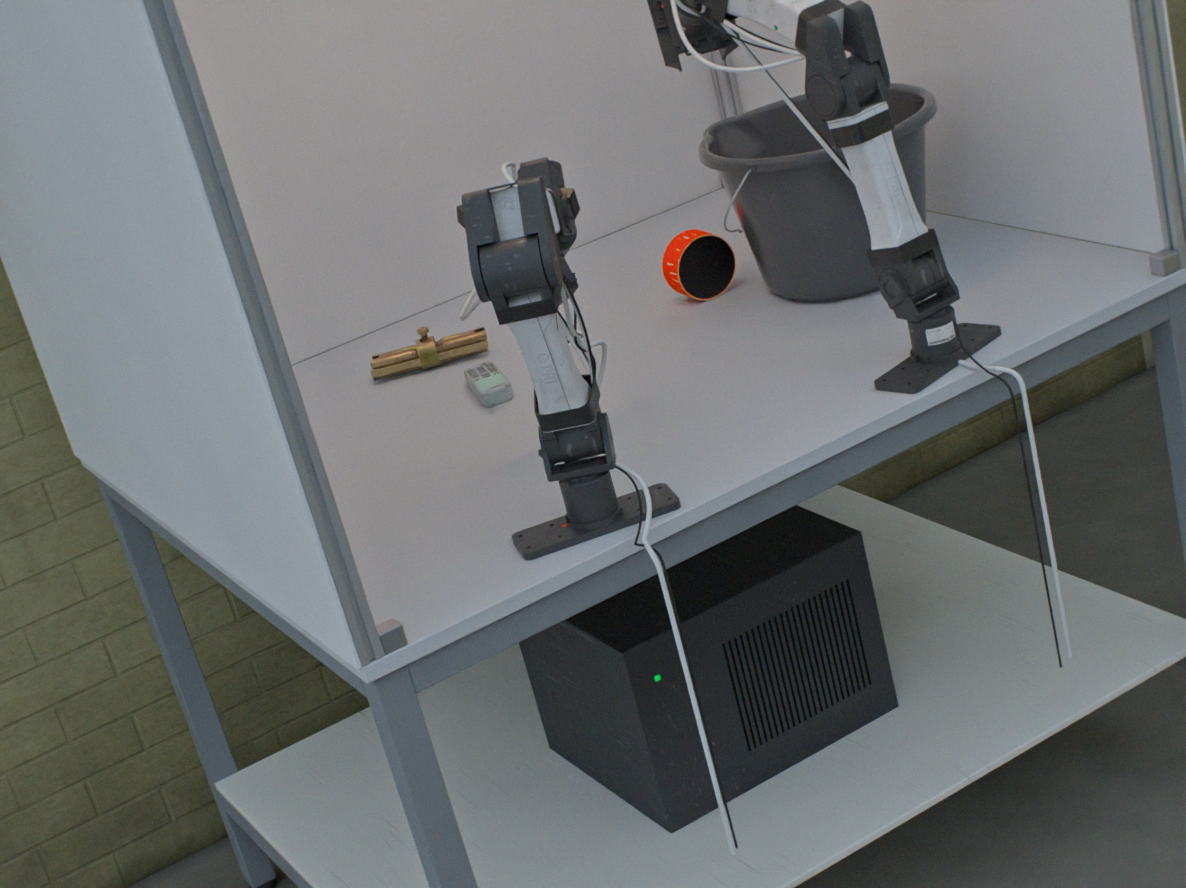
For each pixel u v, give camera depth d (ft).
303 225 10.757
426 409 9.782
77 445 10.240
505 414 9.467
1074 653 10.126
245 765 11.950
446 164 11.093
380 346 10.832
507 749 10.597
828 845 9.145
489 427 9.364
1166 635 10.074
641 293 10.597
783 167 9.330
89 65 7.279
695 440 8.647
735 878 9.086
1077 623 10.381
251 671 11.836
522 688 11.158
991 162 10.099
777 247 9.698
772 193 9.509
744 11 8.731
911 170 9.579
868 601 9.812
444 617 7.674
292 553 7.570
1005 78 9.755
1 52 8.317
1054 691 9.855
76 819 11.492
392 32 10.768
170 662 10.736
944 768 9.481
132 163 7.310
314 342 10.935
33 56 7.903
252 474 7.607
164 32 6.581
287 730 12.038
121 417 9.123
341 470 9.316
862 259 9.620
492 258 7.347
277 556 7.772
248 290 6.916
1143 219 9.326
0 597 10.989
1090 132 9.397
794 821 9.380
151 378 8.353
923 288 8.621
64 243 8.717
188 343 7.640
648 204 11.790
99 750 11.470
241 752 11.918
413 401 9.928
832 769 9.698
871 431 8.407
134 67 6.821
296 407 7.097
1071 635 10.289
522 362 10.065
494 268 7.340
